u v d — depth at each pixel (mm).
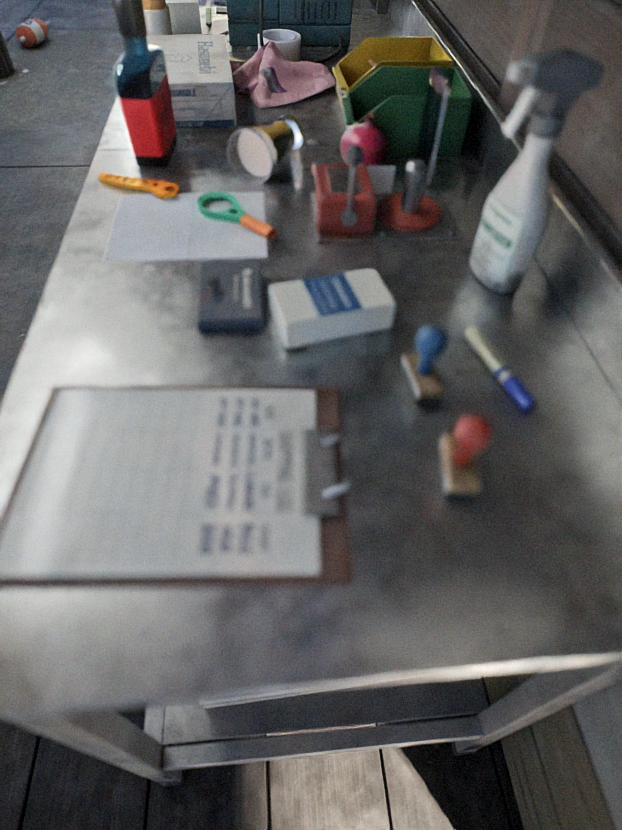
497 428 566
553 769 881
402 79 984
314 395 578
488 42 986
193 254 748
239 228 793
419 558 469
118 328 647
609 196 665
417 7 1257
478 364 626
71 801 1053
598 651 424
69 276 708
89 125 2989
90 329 644
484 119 913
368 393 592
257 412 560
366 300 631
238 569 450
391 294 705
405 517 495
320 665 411
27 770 1082
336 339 646
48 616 428
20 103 3148
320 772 1096
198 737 924
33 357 611
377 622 433
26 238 2272
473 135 964
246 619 431
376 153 874
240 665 409
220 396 573
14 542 460
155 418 551
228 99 979
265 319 666
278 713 951
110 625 425
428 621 435
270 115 1055
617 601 450
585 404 592
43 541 461
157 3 1130
